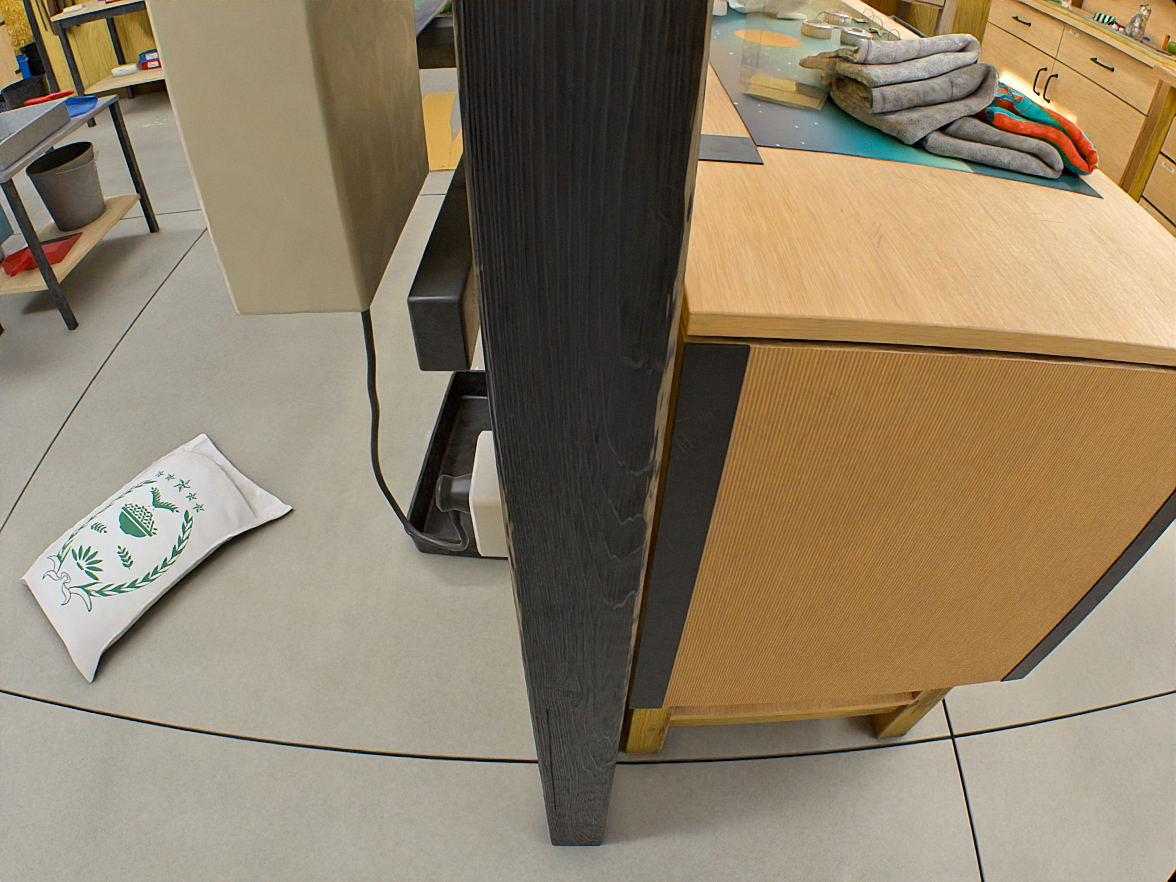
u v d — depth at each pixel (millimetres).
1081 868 884
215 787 1000
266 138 274
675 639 659
